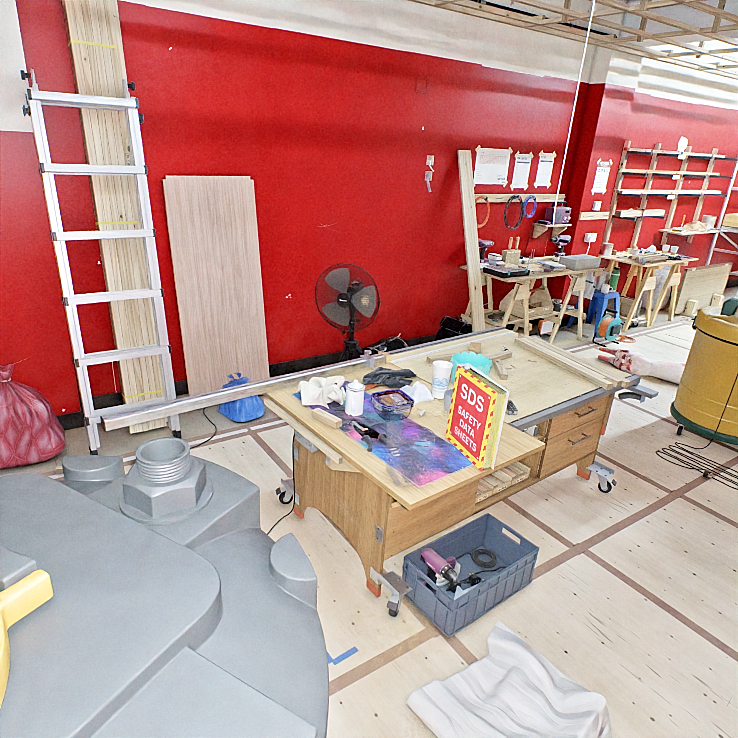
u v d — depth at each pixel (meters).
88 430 3.074
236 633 0.750
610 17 4.804
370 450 2.011
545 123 5.064
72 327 2.936
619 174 5.918
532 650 2.032
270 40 3.461
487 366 2.565
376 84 3.975
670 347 5.626
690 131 6.429
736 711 1.934
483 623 2.224
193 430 3.512
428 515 2.323
